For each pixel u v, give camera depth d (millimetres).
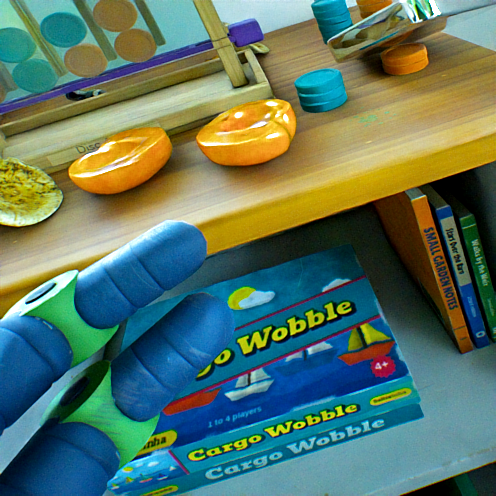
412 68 348
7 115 579
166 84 475
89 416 81
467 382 445
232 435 397
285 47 516
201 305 94
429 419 425
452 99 293
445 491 606
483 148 253
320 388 407
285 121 282
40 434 79
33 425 441
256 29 400
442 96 300
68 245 258
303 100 331
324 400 396
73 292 90
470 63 336
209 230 244
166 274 94
